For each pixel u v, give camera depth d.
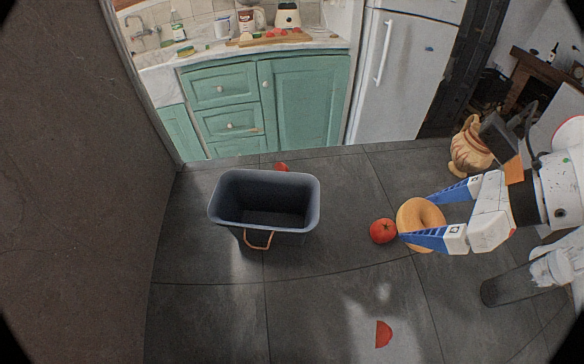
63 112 0.205
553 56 1.050
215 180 0.590
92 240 0.249
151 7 0.942
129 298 0.300
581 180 0.069
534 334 0.207
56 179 0.193
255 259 0.434
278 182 0.425
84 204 0.245
